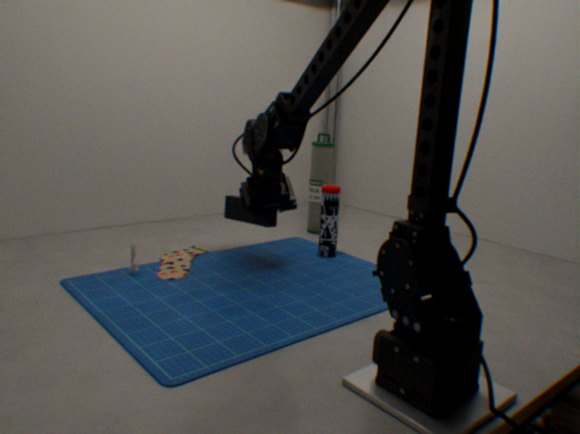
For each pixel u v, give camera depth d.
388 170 1.616
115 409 0.565
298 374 0.654
